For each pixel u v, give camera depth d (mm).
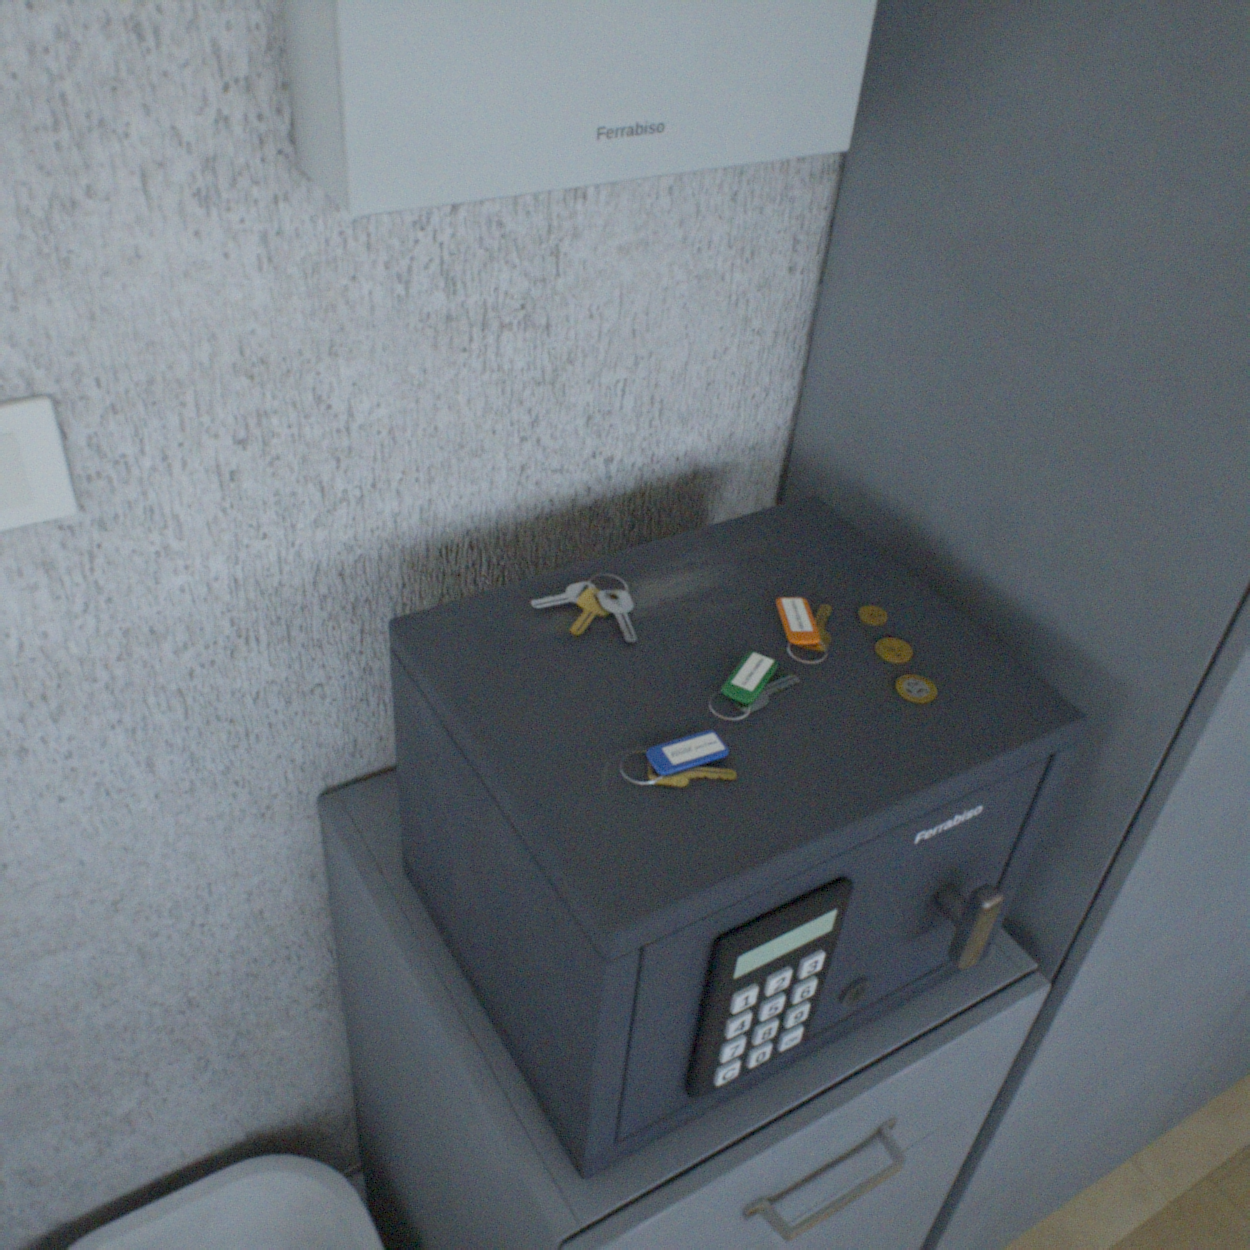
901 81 828
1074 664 842
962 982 898
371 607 917
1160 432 731
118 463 744
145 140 647
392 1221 1288
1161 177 685
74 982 979
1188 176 671
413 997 888
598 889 626
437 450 865
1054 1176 1313
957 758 722
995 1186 1190
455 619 786
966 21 768
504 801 682
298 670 914
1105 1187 1514
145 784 900
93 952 971
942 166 818
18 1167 1074
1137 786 824
